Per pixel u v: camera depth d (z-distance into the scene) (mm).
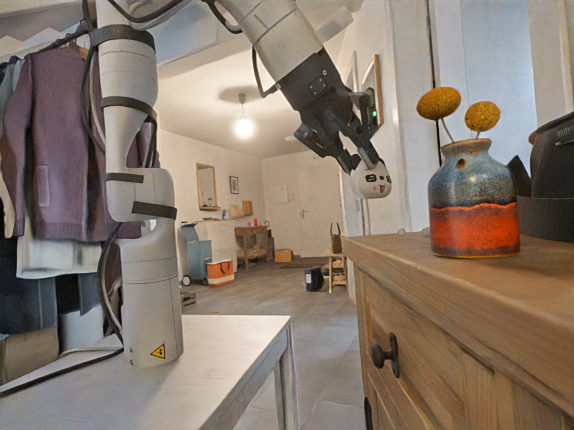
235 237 6535
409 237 508
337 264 4031
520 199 319
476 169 248
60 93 1418
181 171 5247
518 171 376
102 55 518
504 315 144
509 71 1530
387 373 415
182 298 3563
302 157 7340
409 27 1519
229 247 5860
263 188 7791
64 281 1755
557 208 271
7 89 1408
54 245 1455
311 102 399
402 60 1520
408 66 1518
